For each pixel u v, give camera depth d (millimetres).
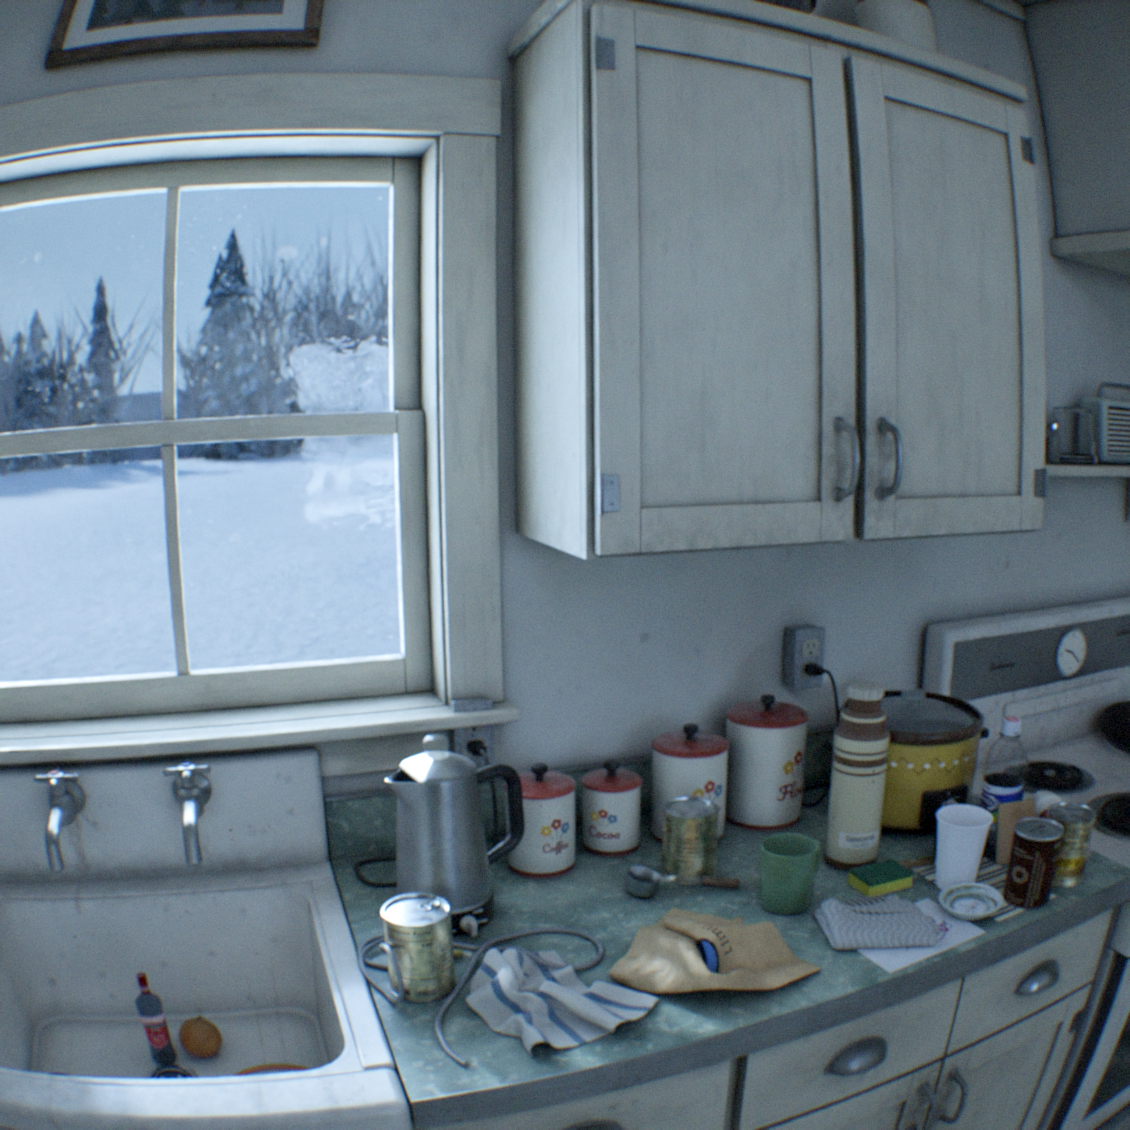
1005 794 1365
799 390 1266
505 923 1263
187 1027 1192
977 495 1405
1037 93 1745
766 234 1216
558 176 1214
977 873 1336
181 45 1165
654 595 1587
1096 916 1273
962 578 1820
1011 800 1365
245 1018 1316
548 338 1290
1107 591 1998
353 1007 1038
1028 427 1416
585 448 1189
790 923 1242
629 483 1192
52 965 1218
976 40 1669
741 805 1552
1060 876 1255
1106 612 1893
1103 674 1920
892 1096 1171
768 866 1265
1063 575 1931
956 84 1310
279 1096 855
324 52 1268
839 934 1165
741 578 1640
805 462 1286
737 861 1440
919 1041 1165
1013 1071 1292
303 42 1231
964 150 1314
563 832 1393
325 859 1424
